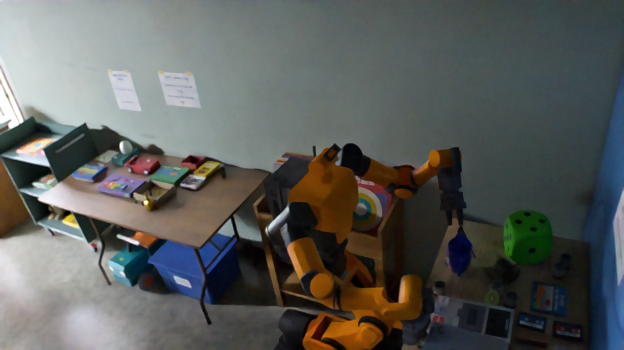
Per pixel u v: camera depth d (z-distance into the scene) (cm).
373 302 134.0
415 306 128.1
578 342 142.1
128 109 298.1
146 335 274.4
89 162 311.6
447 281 173.1
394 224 233.2
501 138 199.4
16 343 275.5
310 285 140.2
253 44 228.1
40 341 275.7
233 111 258.9
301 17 208.6
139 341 270.7
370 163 188.4
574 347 140.8
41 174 361.8
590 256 172.3
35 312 298.1
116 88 291.8
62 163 305.1
